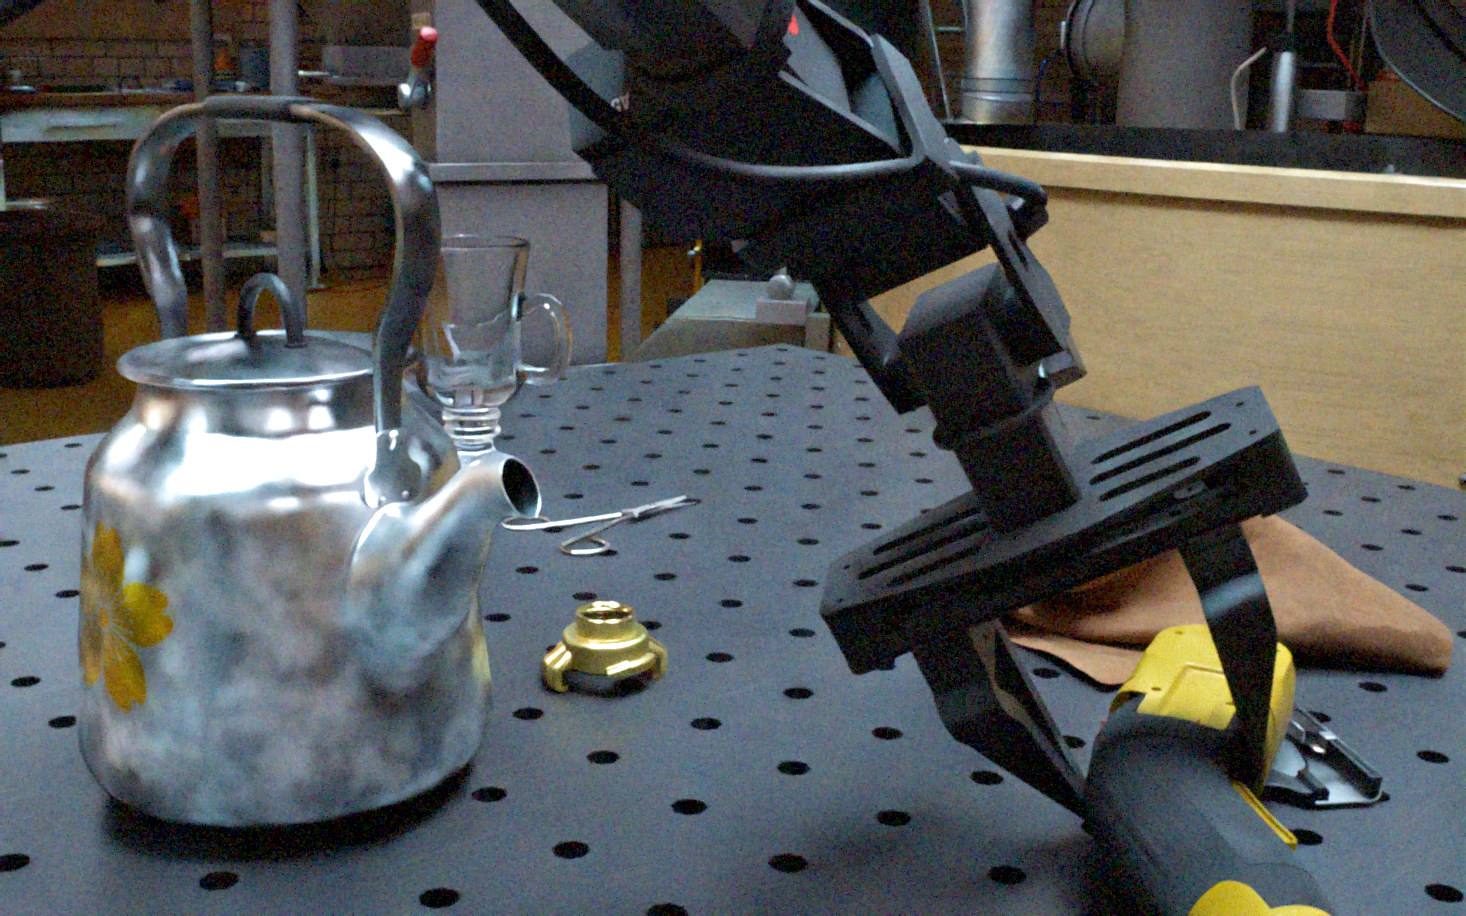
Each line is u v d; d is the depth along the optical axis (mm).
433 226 454
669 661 659
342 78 2304
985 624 496
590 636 620
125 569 472
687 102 359
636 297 2700
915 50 6434
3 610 698
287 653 469
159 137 530
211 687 468
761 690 630
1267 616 441
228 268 7405
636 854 494
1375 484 982
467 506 447
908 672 652
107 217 6511
